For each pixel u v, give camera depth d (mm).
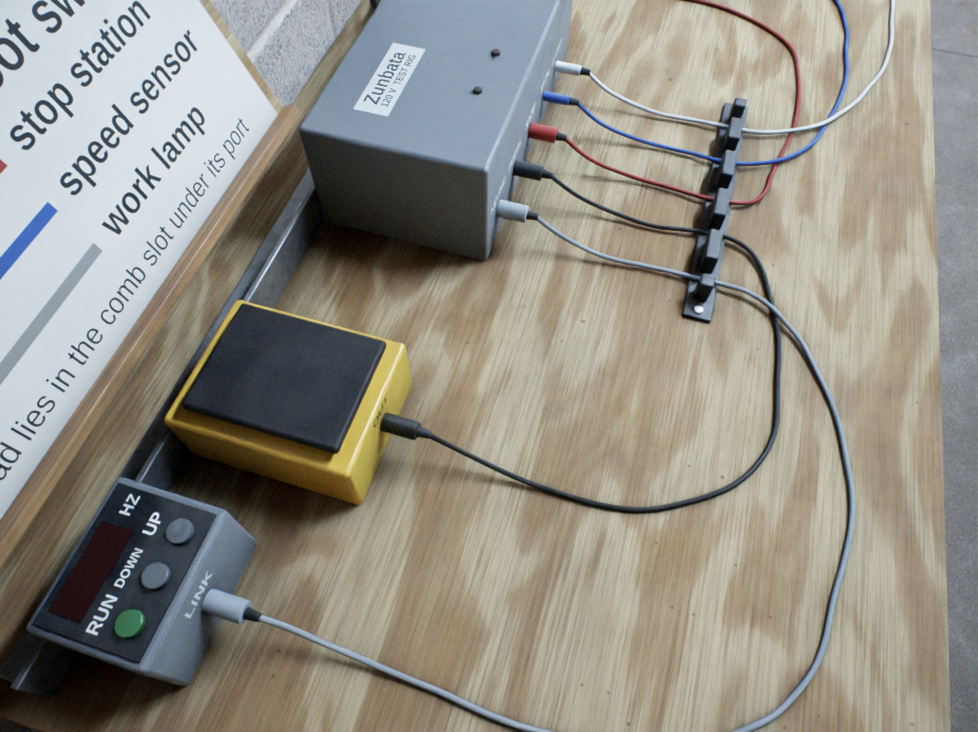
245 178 487
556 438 533
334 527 497
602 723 434
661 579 479
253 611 431
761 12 811
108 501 432
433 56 596
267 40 675
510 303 598
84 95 395
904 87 744
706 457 525
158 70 436
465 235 597
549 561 485
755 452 528
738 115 699
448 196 562
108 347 416
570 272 615
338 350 486
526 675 448
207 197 474
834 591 472
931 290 606
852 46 779
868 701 441
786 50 775
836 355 572
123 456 525
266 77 690
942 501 508
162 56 438
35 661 416
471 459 524
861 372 564
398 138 544
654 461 524
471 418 542
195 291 604
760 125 713
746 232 639
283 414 461
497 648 456
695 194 654
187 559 414
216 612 428
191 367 560
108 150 410
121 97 415
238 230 639
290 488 512
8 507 370
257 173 496
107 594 403
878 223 645
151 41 431
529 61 592
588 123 714
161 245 444
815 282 610
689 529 497
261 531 496
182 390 486
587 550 489
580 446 530
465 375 561
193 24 457
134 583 407
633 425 539
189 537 418
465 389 555
